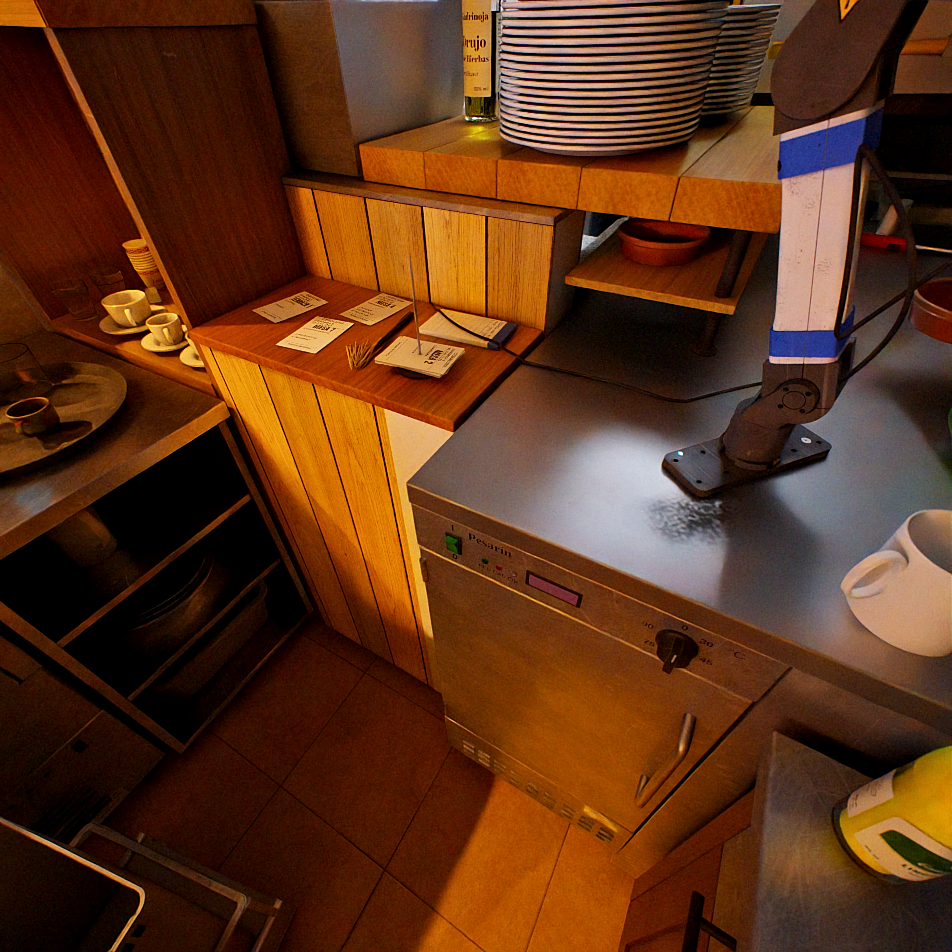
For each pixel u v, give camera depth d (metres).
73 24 0.615
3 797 0.926
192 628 1.148
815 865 0.405
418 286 0.913
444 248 0.835
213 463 1.121
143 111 0.704
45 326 1.199
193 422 0.901
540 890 1.091
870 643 0.424
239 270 0.904
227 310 0.909
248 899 0.863
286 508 1.143
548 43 0.636
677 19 0.602
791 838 0.417
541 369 0.760
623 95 0.645
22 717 0.902
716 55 0.816
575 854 1.134
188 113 0.752
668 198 0.663
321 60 0.788
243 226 0.883
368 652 1.498
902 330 0.821
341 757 1.289
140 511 1.095
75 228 1.145
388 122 0.900
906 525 0.399
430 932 1.046
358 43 0.794
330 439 0.854
